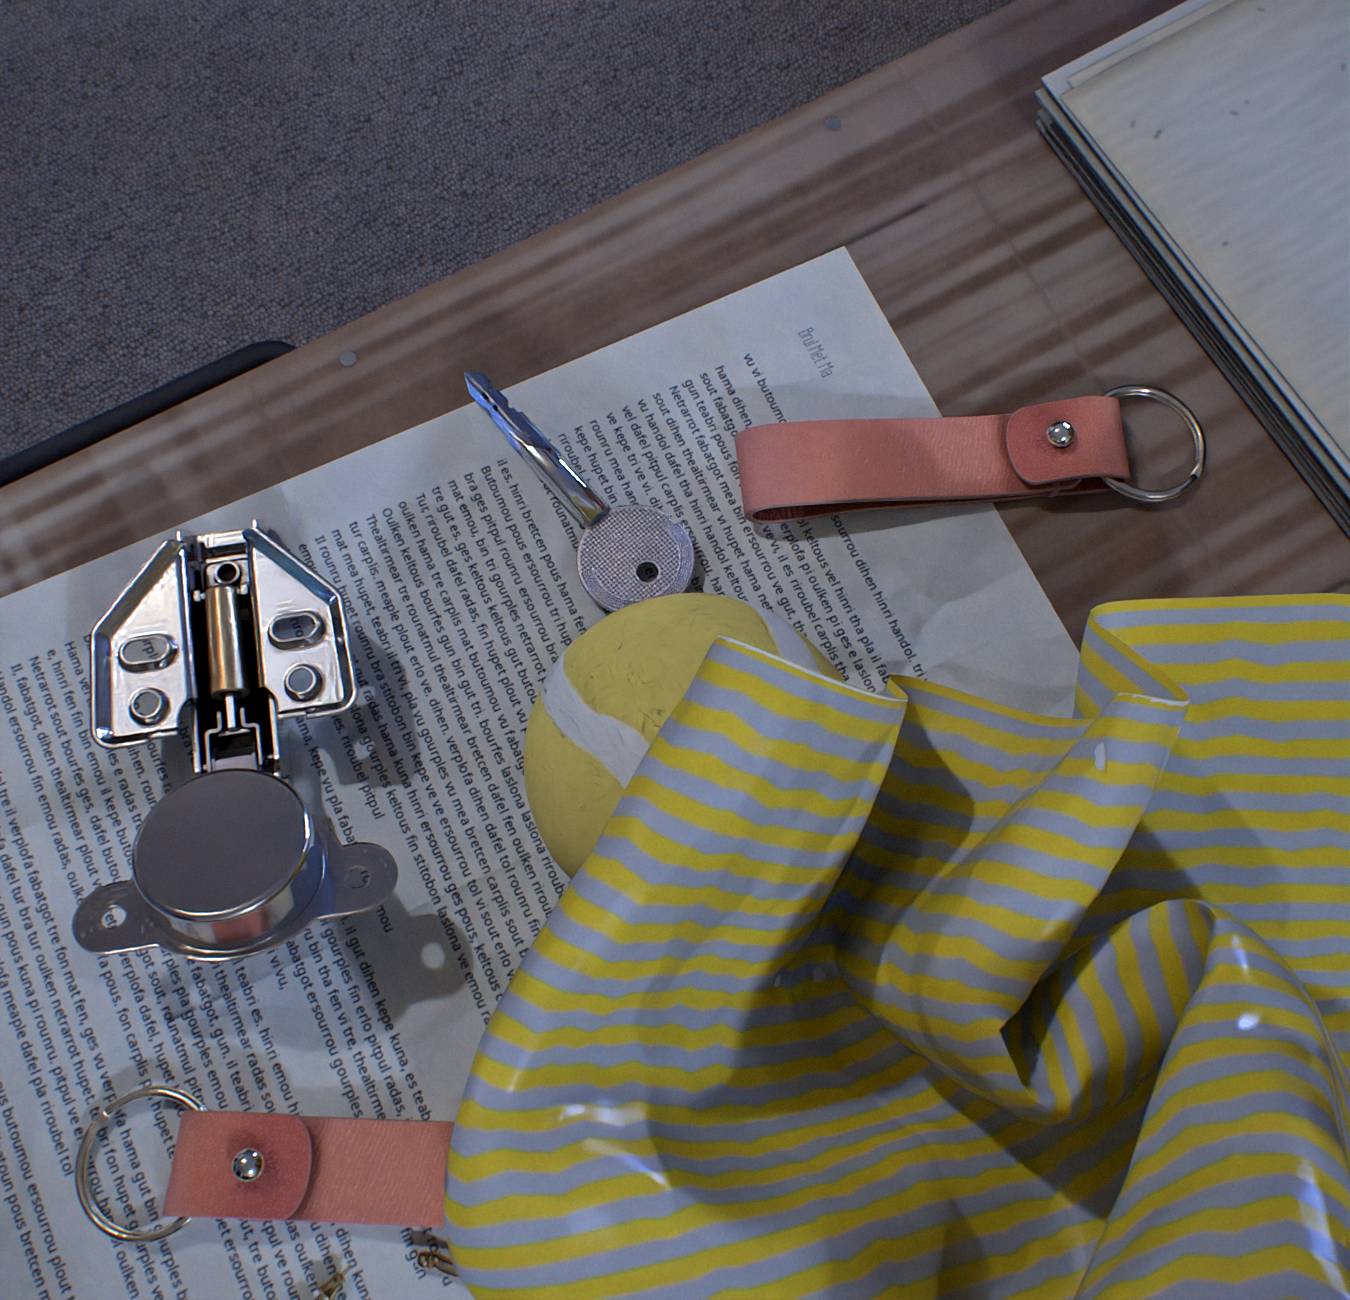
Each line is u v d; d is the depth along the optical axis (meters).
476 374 0.402
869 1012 0.347
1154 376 0.411
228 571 0.385
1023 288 0.418
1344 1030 0.360
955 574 0.394
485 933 0.367
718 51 1.324
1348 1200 0.262
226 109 1.302
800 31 1.330
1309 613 0.337
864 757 0.312
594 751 0.317
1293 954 0.355
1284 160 0.404
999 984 0.306
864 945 0.339
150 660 0.363
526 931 0.367
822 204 0.425
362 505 0.398
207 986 0.363
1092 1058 0.306
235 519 0.397
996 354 0.413
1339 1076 0.307
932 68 0.438
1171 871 0.358
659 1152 0.304
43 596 0.390
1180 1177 0.270
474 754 0.379
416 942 0.366
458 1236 0.290
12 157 1.286
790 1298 0.296
